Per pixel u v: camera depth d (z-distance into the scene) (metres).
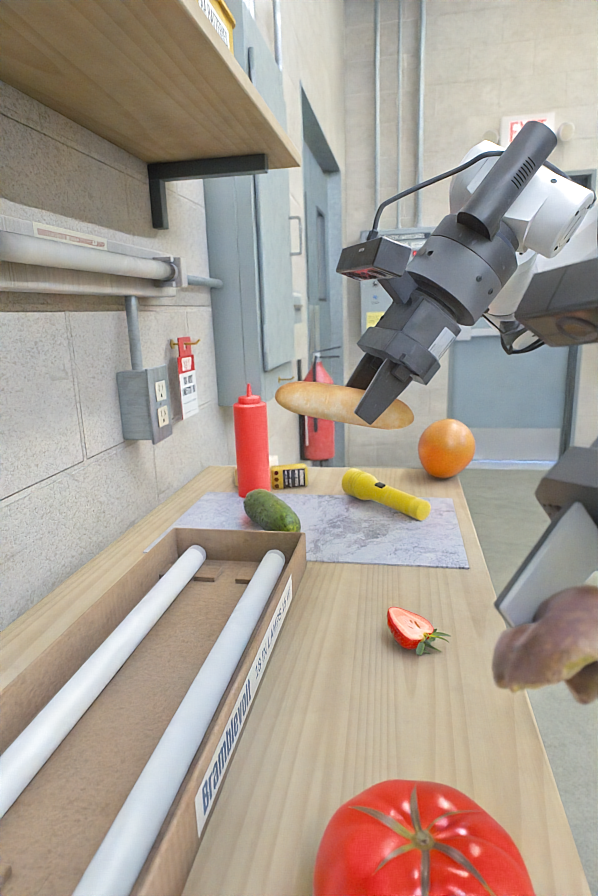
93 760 0.393
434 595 0.610
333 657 0.507
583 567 0.256
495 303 0.705
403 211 3.974
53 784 0.374
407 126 3.843
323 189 3.481
